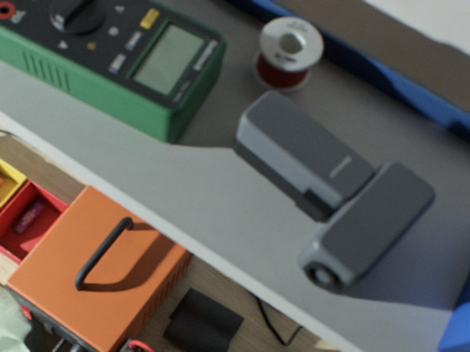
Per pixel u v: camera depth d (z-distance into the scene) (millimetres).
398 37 410
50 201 816
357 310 336
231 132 369
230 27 392
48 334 788
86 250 680
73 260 676
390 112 376
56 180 855
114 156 361
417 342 332
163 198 354
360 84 381
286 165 329
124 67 338
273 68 361
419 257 347
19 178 815
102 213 694
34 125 366
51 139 364
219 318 774
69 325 653
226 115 372
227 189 357
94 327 653
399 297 339
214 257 348
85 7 344
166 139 356
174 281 757
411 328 334
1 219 783
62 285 667
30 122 367
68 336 693
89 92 352
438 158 367
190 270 820
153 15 347
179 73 339
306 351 790
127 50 341
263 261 344
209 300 775
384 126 373
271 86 376
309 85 380
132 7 350
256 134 328
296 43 367
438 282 343
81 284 643
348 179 318
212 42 344
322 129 327
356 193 316
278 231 349
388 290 340
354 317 335
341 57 376
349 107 376
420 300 339
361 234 309
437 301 339
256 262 343
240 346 789
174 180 358
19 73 377
